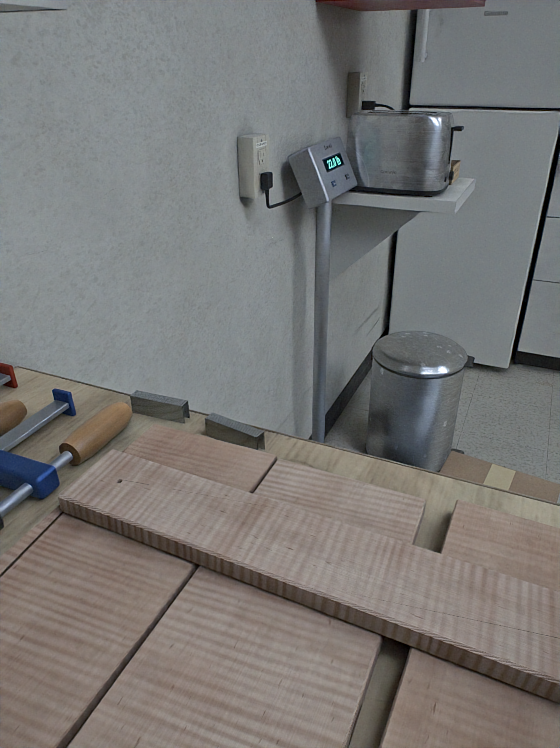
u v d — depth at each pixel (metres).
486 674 0.338
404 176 1.445
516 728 0.313
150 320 0.983
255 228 1.278
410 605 0.362
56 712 0.323
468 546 0.430
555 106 1.992
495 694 0.330
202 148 1.026
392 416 1.808
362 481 0.526
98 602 0.388
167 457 0.529
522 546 0.430
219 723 0.317
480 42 1.996
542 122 2.028
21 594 0.394
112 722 0.318
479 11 1.958
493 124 2.093
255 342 1.398
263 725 0.316
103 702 0.327
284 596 0.388
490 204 2.221
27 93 0.672
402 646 0.378
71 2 0.705
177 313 1.056
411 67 2.229
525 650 0.334
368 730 0.331
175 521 0.429
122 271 0.891
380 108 1.963
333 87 1.536
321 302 1.544
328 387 2.048
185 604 0.386
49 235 0.744
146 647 0.358
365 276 2.213
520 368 2.586
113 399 0.656
